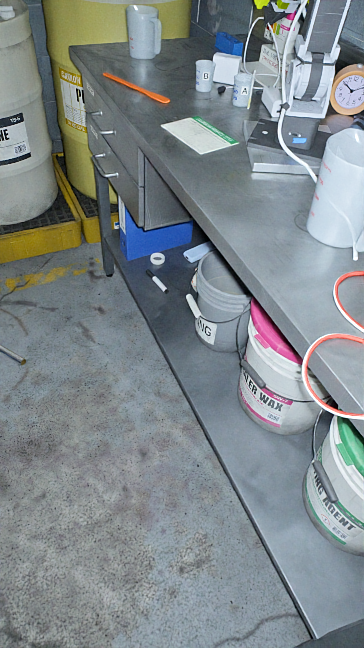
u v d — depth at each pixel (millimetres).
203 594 1152
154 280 1597
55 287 1881
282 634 1104
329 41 775
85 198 2115
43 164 1851
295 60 812
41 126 1768
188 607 1130
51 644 1061
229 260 721
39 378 1567
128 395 1544
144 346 1696
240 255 689
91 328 1740
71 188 2180
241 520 1284
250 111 1061
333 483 917
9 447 1388
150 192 1120
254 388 1149
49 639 1067
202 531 1256
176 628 1099
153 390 1564
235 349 1403
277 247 709
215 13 1697
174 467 1378
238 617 1123
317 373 577
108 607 1119
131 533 1241
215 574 1185
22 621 1088
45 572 1162
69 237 1998
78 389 1547
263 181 845
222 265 1382
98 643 1068
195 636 1090
